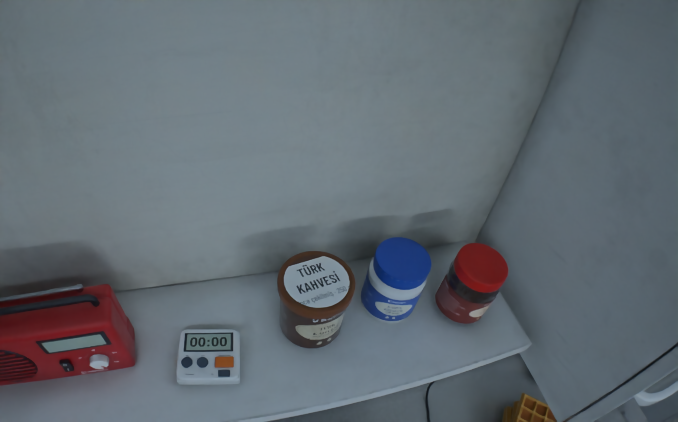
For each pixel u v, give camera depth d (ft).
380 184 1.555
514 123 1.483
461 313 1.538
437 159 1.529
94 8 0.867
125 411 1.259
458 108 1.369
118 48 0.959
